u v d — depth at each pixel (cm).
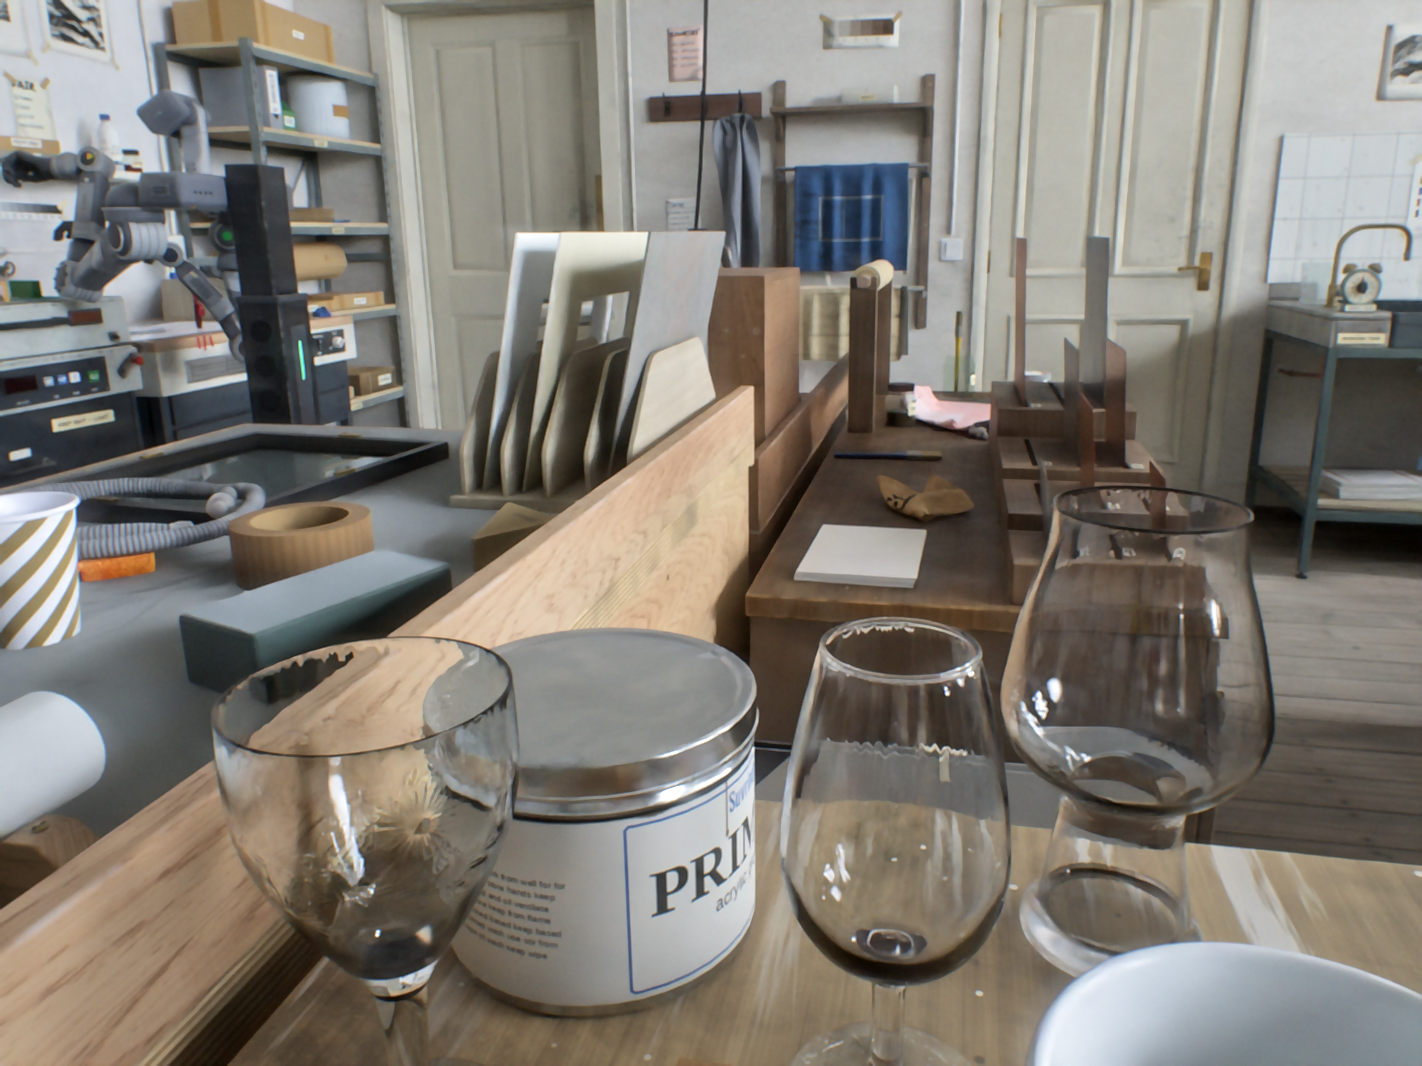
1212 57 393.9
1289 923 41.7
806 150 432.7
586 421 116.3
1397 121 386.2
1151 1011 29.0
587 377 116.0
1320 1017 28.5
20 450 255.5
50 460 262.4
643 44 435.7
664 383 113.8
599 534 81.3
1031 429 169.9
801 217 430.1
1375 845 203.0
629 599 89.9
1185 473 433.6
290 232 266.9
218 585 84.5
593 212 474.0
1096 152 410.5
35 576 70.5
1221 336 416.2
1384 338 333.8
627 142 447.3
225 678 63.2
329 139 426.5
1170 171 406.8
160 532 87.9
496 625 63.2
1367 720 254.6
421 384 498.3
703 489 115.6
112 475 118.6
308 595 67.4
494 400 107.1
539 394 106.2
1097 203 414.2
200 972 38.7
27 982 31.3
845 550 135.1
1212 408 423.8
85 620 77.0
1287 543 398.1
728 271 177.5
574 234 104.6
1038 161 415.8
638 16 433.3
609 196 453.2
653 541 96.9
